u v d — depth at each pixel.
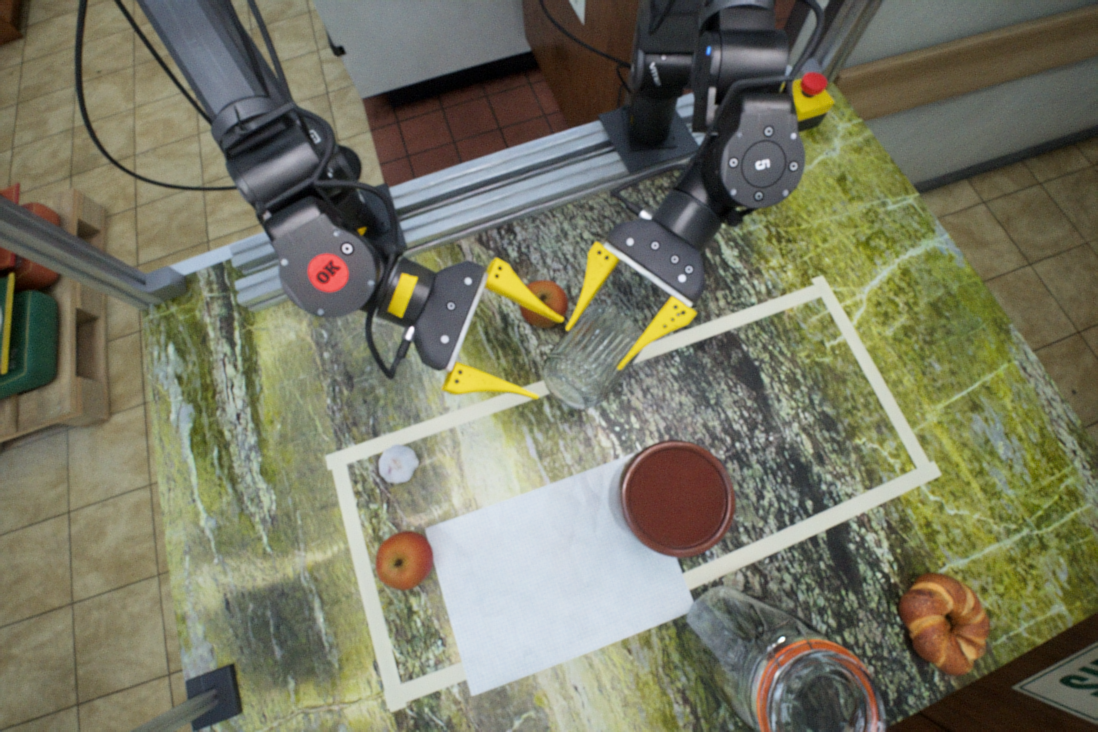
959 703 0.787
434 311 0.364
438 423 0.626
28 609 1.342
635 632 0.540
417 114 1.911
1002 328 0.648
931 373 0.630
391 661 0.536
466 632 0.545
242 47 0.427
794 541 0.567
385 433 0.624
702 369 0.640
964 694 0.803
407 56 1.705
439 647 0.541
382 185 0.695
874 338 0.648
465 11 1.620
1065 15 0.945
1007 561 0.550
